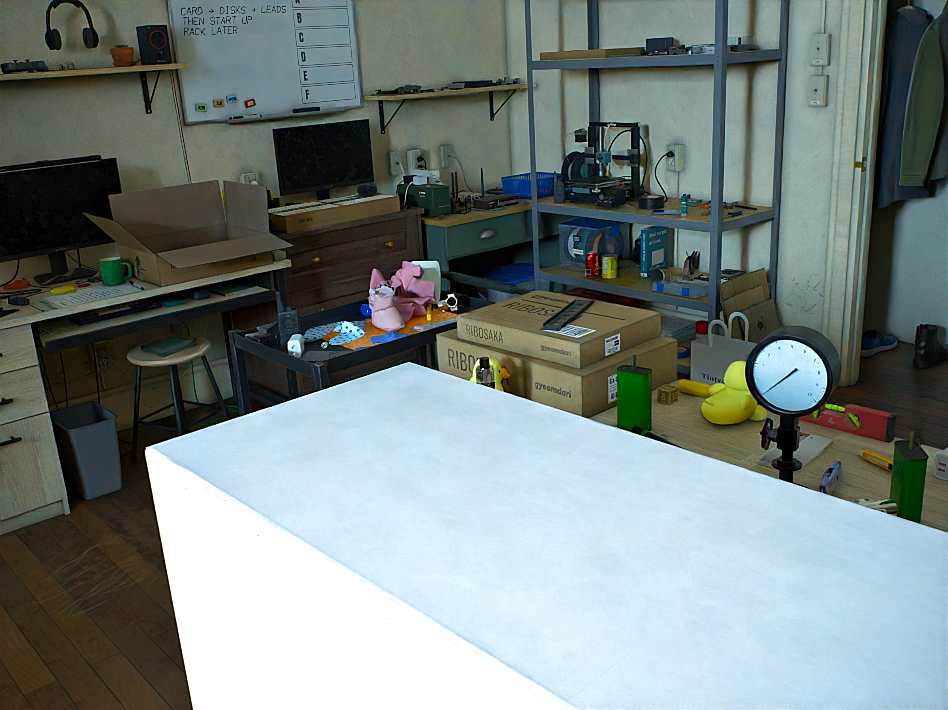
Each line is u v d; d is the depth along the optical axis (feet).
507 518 2.796
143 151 12.731
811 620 2.223
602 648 2.168
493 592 2.418
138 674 7.880
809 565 2.454
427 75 15.608
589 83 15.203
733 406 6.027
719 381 12.376
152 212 11.879
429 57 15.559
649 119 14.683
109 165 11.758
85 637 8.439
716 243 12.453
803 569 2.437
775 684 2.011
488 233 14.595
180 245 12.190
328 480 3.117
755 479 2.947
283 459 3.301
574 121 15.866
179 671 7.891
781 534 2.614
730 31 13.233
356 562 2.600
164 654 8.132
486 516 2.815
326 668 2.782
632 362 6.573
